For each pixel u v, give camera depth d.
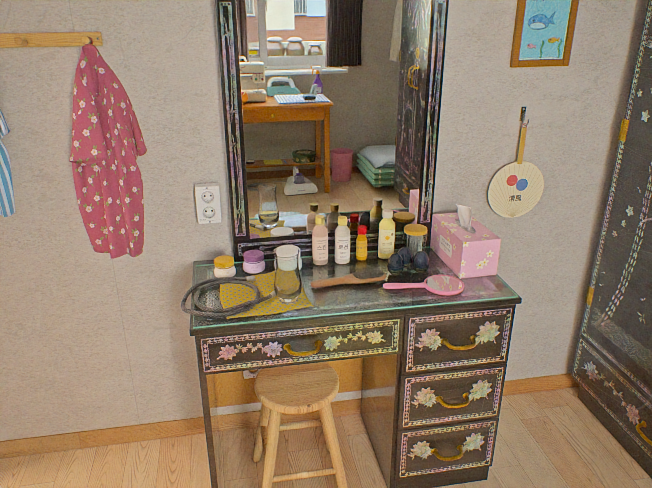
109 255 1.825
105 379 2.000
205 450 2.065
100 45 1.573
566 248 2.116
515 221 2.033
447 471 1.856
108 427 2.080
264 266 1.782
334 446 1.744
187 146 1.732
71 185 1.719
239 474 1.962
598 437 2.111
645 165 1.791
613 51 1.846
